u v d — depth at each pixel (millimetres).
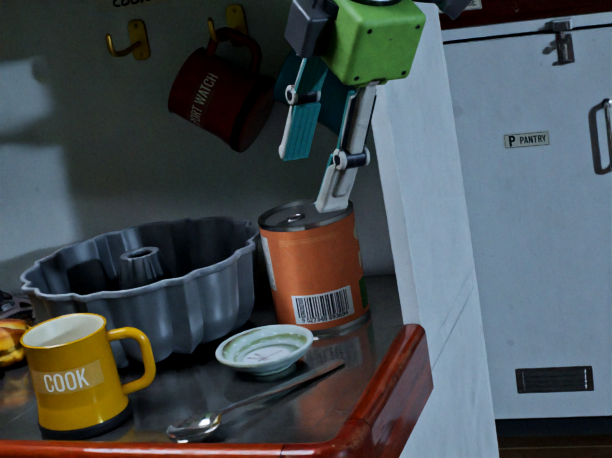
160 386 1139
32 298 1194
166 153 1384
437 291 1156
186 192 1392
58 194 1450
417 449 1052
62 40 1380
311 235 1170
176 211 1404
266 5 1286
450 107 1266
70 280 1324
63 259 1320
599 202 2499
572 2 2398
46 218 1467
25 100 1422
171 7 1322
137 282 1226
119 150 1402
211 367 1164
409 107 1104
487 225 2597
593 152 2469
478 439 1291
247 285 1211
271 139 1336
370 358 1118
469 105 2523
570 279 2575
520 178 2539
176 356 1209
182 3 1317
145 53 1348
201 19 1316
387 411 959
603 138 2453
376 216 1325
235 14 1298
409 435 1016
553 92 2456
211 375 1144
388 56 866
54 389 1038
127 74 1367
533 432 2778
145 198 1412
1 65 1417
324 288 1186
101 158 1414
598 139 2457
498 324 2664
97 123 1400
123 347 1157
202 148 1367
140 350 1152
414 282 1082
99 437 1046
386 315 1220
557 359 2645
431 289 1135
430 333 1120
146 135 1384
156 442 937
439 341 1155
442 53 1250
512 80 2476
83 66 1382
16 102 1427
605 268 2542
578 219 2526
